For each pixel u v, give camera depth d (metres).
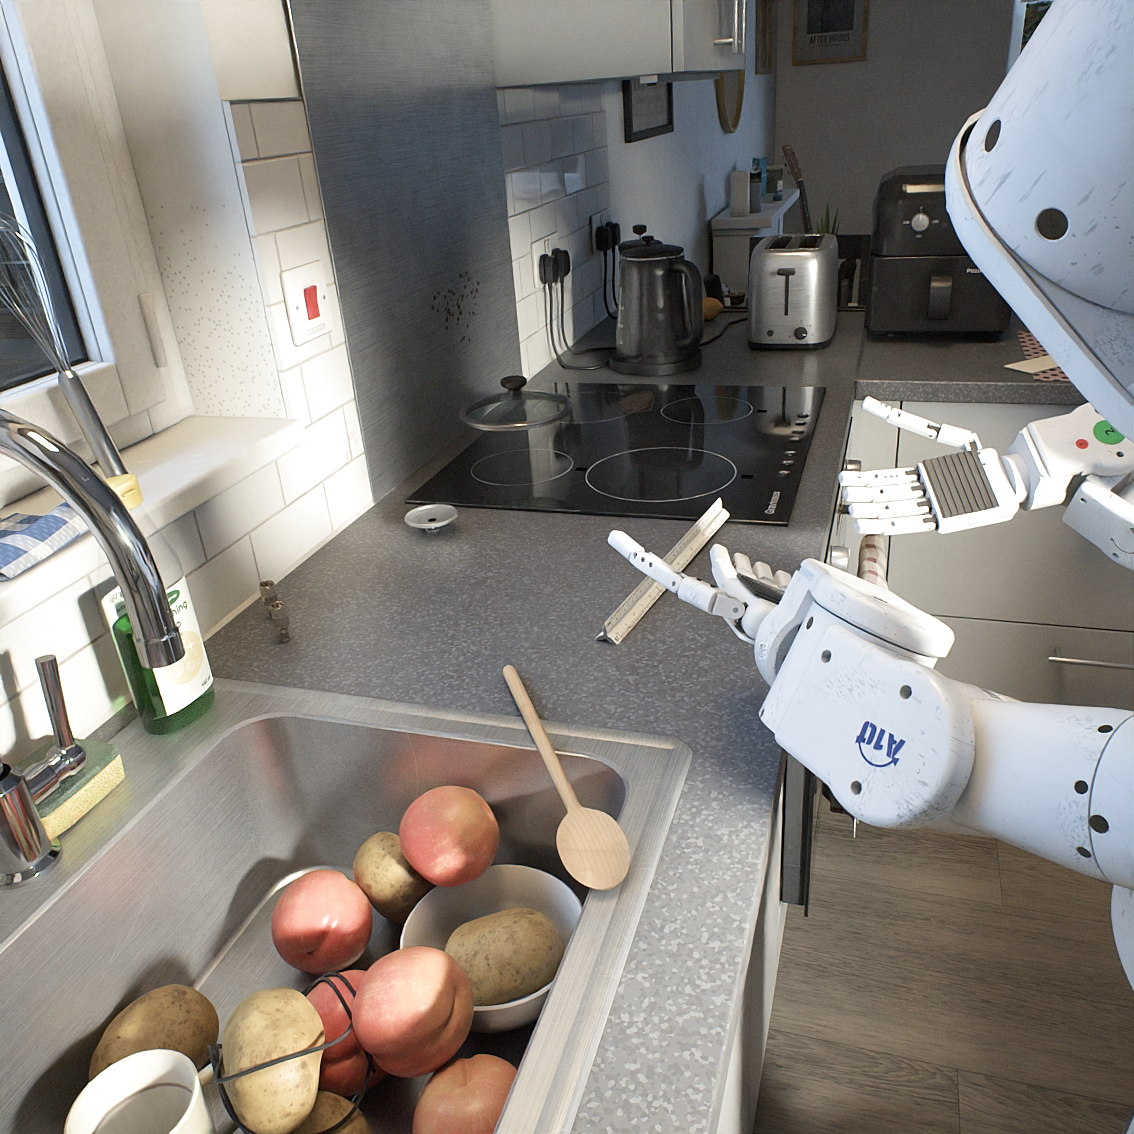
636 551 0.728
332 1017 0.691
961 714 0.449
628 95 2.374
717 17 1.762
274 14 1.075
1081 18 0.273
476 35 1.537
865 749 0.479
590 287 2.216
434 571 1.134
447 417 1.539
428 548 1.194
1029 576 1.797
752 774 0.762
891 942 1.729
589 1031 0.559
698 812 0.727
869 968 1.682
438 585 1.100
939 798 0.443
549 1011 0.575
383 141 1.290
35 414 0.934
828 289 1.879
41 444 0.525
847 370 1.776
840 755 0.491
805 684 0.521
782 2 4.825
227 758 0.864
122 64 1.017
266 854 0.916
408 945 0.778
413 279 1.398
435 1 1.399
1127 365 0.302
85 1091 0.635
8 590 0.771
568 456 1.442
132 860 0.760
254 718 0.880
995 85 4.709
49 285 0.914
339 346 1.233
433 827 0.783
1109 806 0.397
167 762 0.827
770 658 0.607
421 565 1.151
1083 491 0.965
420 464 1.462
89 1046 0.722
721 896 0.650
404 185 1.352
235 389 1.156
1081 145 0.281
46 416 0.946
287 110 1.094
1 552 0.789
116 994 0.746
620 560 1.125
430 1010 0.646
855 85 4.888
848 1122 1.438
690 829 0.711
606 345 2.080
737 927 0.626
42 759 0.784
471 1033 0.765
